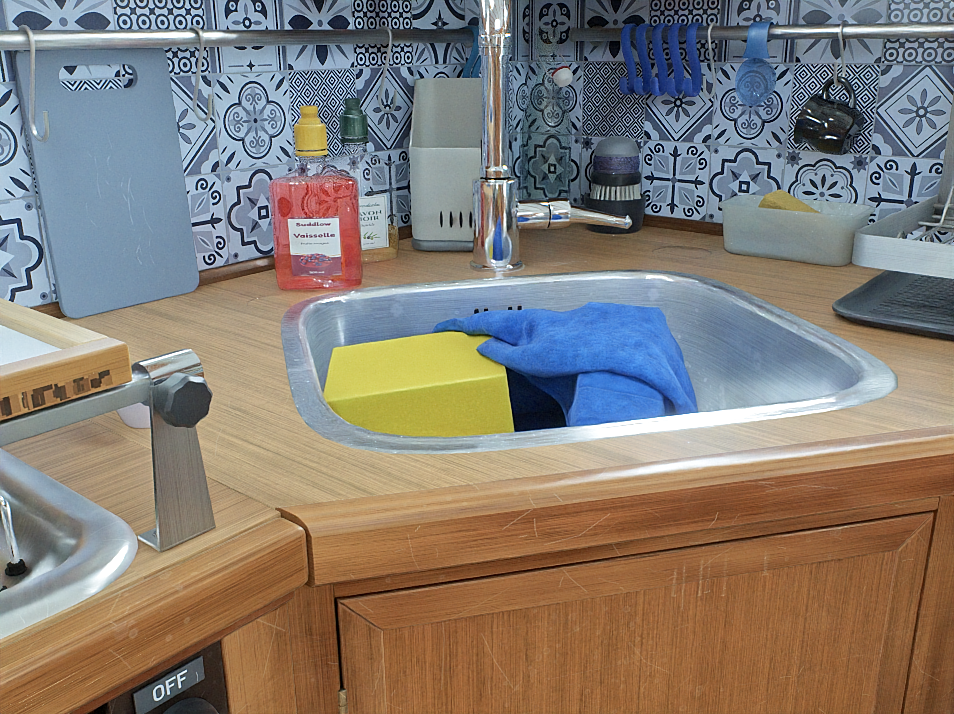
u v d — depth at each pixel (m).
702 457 0.575
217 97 0.975
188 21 0.932
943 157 1.028
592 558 0.586
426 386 0.744
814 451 0.582
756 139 1.160
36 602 0.426
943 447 0.598
